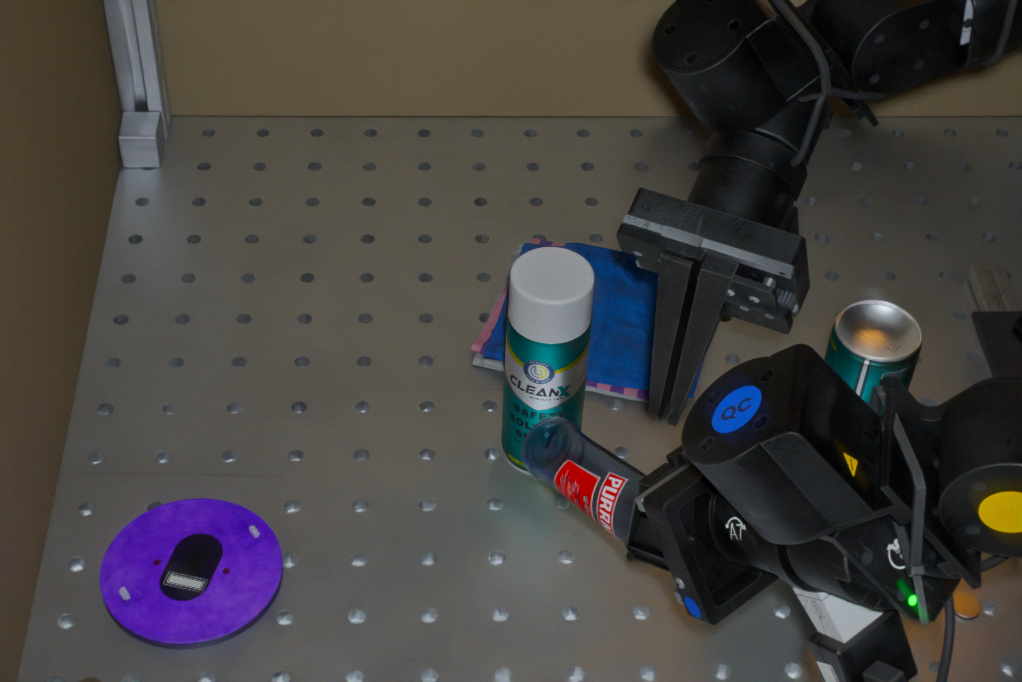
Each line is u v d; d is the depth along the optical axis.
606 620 1.185
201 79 1.559
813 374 0.715
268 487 1.263
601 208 1.511
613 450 1.301
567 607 1.193
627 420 1.325
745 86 0.897
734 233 0.913
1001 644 1.183
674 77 0.898
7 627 1.107
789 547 0.765
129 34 1.484
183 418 1.310
